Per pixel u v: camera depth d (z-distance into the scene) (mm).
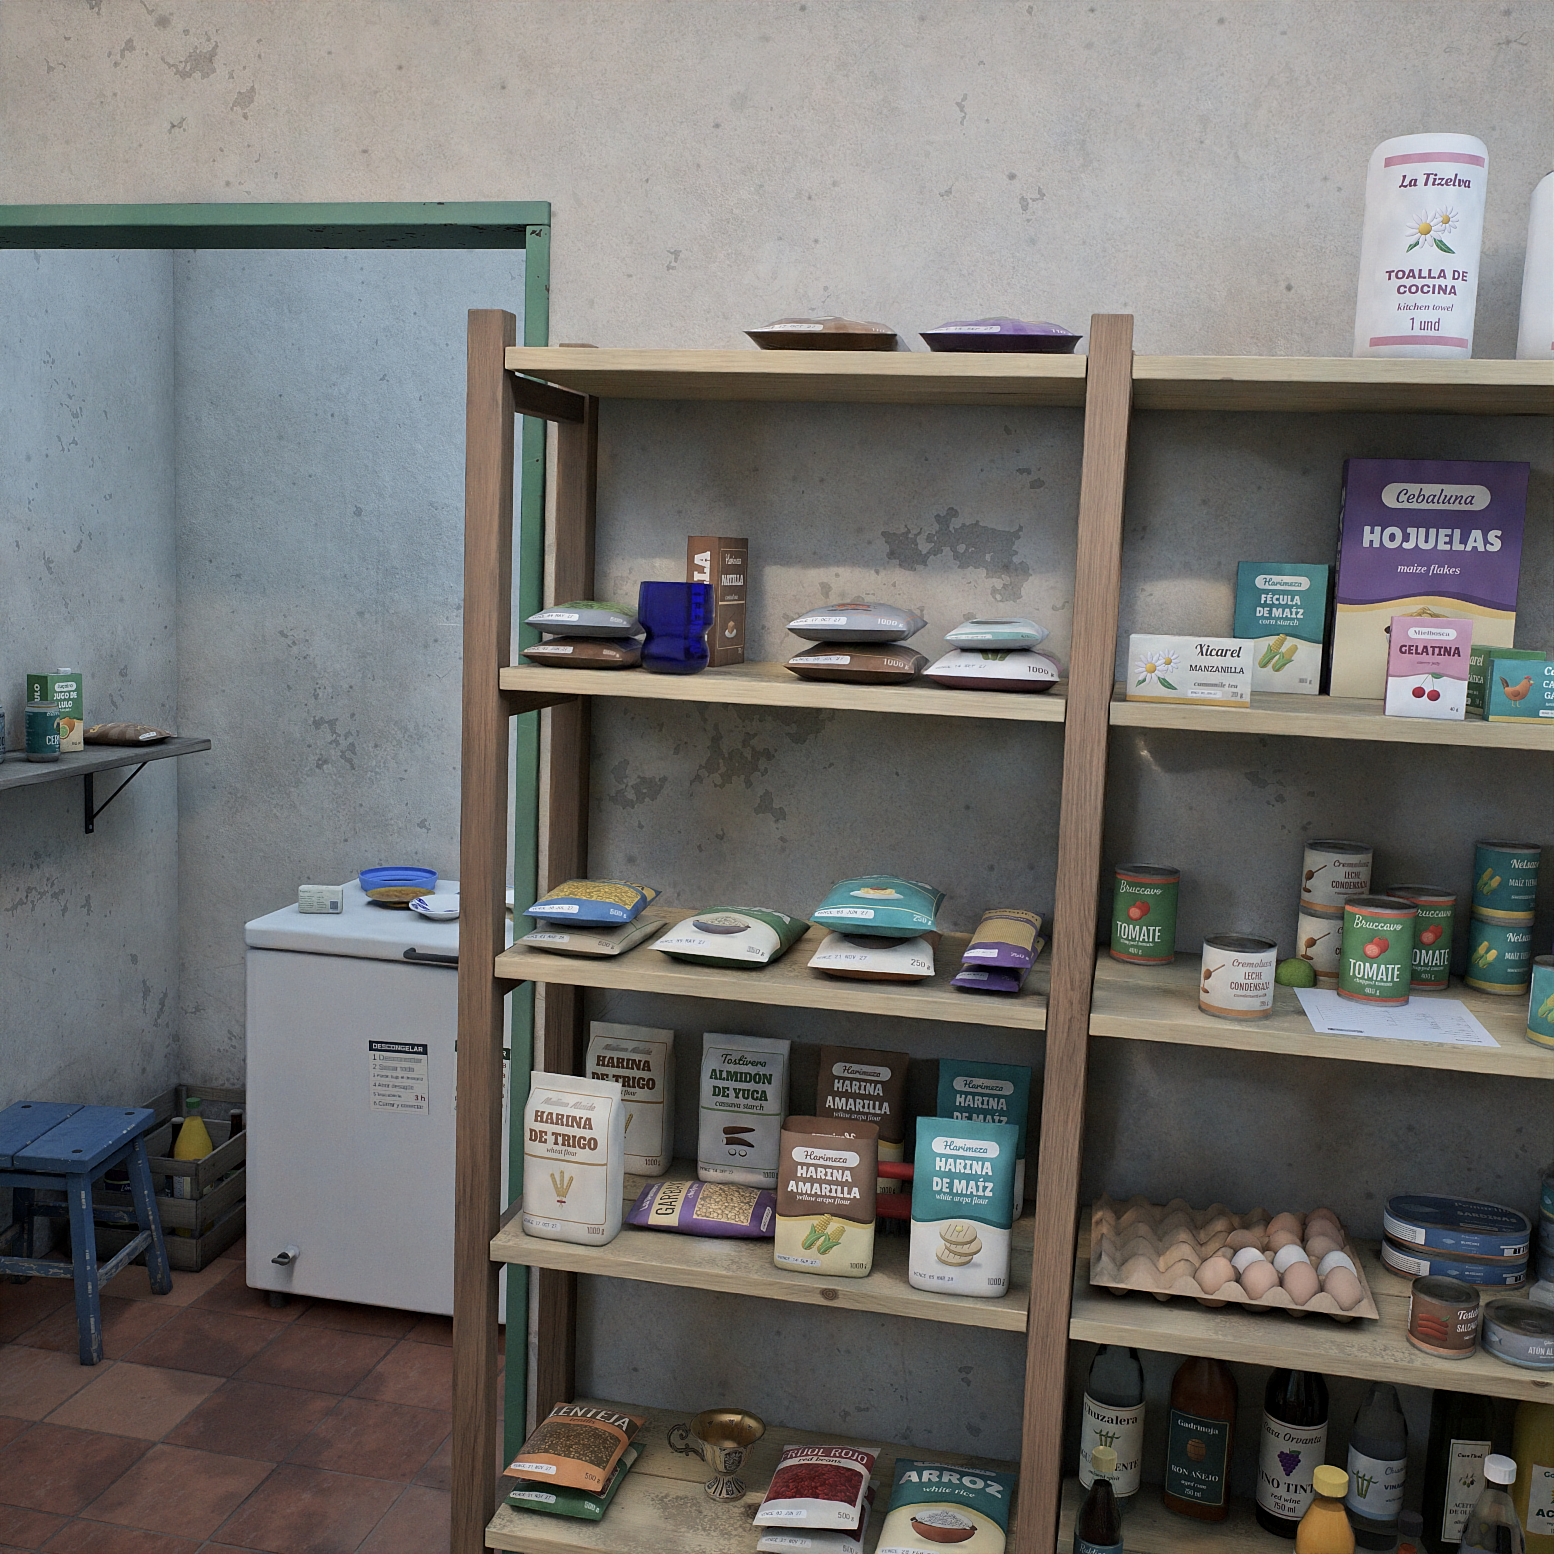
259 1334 3503
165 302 4063
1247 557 1994
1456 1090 2016
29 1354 3382
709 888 2191
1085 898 1747
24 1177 3360
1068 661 2055
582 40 2093
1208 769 2034
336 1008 3470
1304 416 1962
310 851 4192
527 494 2167
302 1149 3527
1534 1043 1709
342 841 4170
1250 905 2042
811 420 2088
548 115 2114
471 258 3917
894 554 2085
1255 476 1981
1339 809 2006
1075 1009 1764
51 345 3656
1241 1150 2081
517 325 3912
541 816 2230
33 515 3634
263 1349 3443
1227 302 1965
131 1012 4120
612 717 2191
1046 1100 1782
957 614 2077
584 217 2120
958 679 1794
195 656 4197
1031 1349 1819
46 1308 3582
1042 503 2039
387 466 4025
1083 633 1715
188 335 4096
